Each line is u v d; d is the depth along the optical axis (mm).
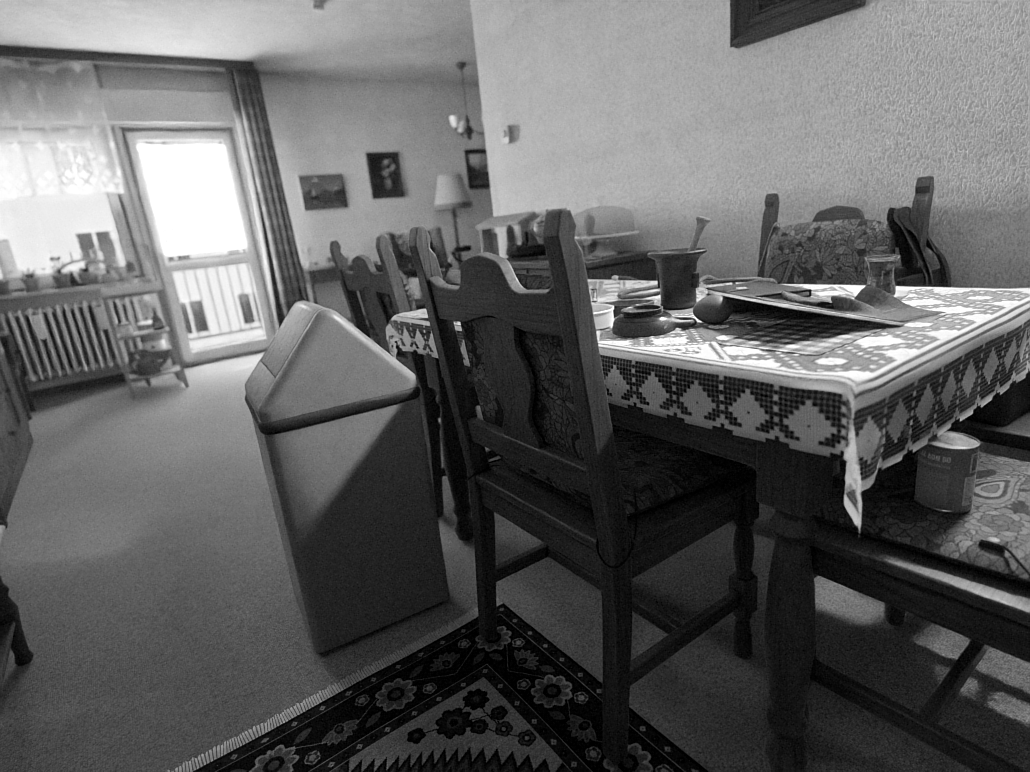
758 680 1233
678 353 936
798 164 1923
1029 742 1037
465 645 1423
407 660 1393
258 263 5755
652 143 2373
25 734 1298
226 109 5255
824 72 1793
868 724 1105
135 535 2195
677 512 1065
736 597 1234
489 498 1308
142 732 1269
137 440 3373
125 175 4922
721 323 1157
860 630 1341
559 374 965
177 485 2637
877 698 952
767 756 1032
